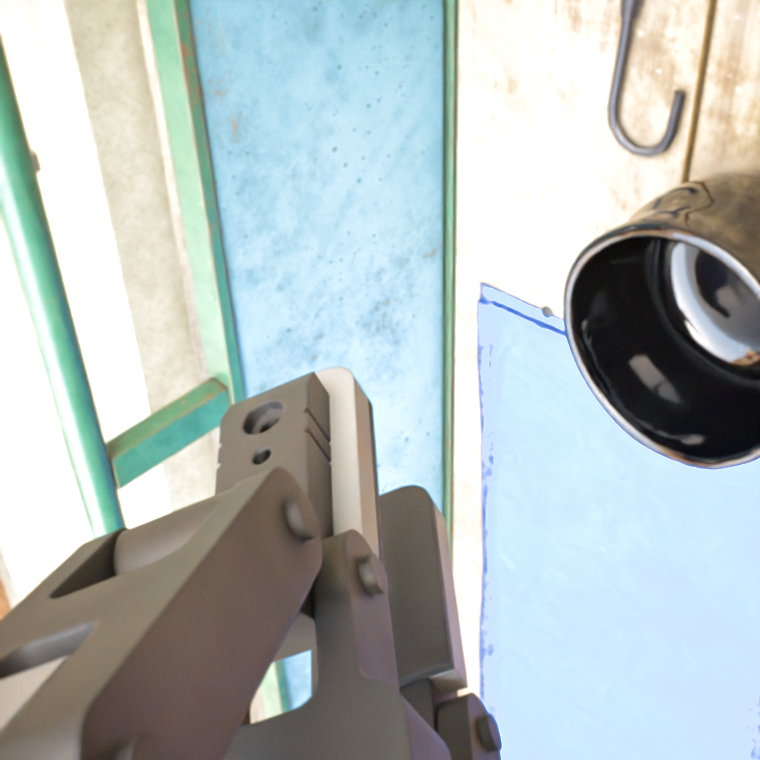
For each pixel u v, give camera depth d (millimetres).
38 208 468
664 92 537
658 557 699
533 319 674
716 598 680
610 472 689
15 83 2032
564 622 803
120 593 96
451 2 604
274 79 535
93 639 86
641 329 567
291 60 537
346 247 628
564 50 566
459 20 605
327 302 637
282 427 153
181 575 93
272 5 514
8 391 2911
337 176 597
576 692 838
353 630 123
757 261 453
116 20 1875
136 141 2014
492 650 892
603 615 768
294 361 638
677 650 731
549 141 602
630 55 540
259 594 103
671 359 568
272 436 153
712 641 702
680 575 693
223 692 89
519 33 581
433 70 618
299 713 119
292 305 616
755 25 488
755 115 509
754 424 520
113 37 1885
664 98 538
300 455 147
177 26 478
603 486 701
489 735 154
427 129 636
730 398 553
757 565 641
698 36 510
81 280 2249
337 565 129
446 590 170
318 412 158
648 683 771
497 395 730
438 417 782
